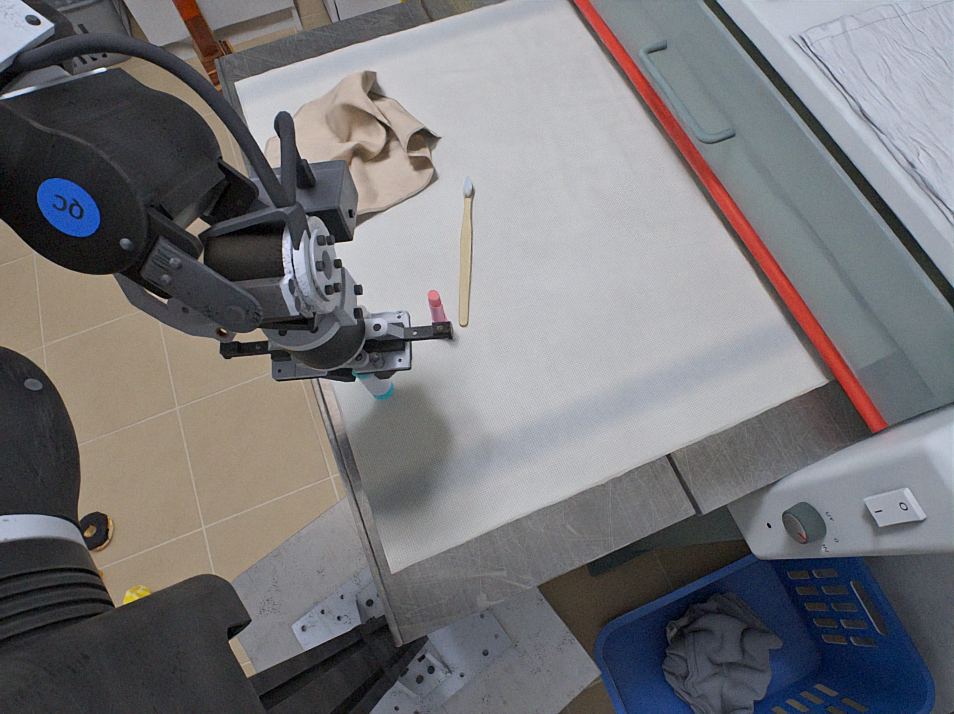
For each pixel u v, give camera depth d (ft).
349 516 2.806
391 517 1.657
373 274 1.964
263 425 4.580
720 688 3.521
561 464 1.711
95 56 5.963
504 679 2.528
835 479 1.401
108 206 0.739
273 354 1.319
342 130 2.125
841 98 1.433
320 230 0.932
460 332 1.877
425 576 1.601
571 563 1.608
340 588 2.650
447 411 1.778
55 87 0.743
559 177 2.111
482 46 2.371
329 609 2.615
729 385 1.793
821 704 3.457
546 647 2.575
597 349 1.848
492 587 1.587
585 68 2.325
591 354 1.840
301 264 0.869
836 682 3.613
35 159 0.699
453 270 1.968
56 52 0.694
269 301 0.861
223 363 4.789
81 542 0.633
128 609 0.574
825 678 3.712
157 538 4.253
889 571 3.361
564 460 1.715
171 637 0.592
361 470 1.713
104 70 0.862
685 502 1.666
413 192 2.084
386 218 2.053
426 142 2.153
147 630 0.562
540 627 2.607
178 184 0.834
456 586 1.590
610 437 1.738
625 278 1.944
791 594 4.004
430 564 1.613
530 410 1.773
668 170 2.115
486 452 1.725
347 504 2.828
